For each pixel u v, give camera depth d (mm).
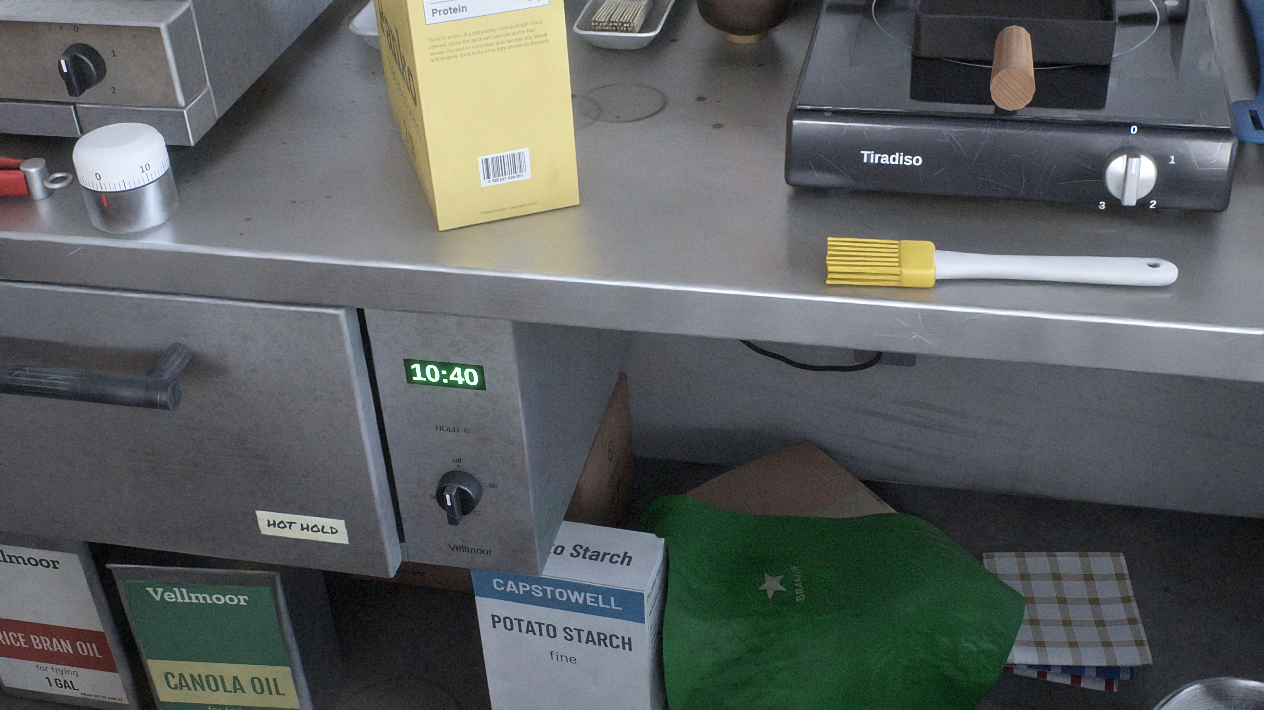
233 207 1094
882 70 1072
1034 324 937
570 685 1497
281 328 1078
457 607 1722
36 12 1109
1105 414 1794
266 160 1151
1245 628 1633
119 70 1111
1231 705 1480
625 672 1465
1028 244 997
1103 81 1039
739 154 1119
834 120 1030
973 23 1059
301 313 1066
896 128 1022
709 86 1216
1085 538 1760
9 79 1137
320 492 1163
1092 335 932
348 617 1718
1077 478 1855
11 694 1639
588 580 1413
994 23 1056
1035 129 1003
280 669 1492
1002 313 938
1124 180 977
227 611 1454
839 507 1567
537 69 1004
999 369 1791
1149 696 1563
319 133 1184
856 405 1865
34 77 1131
